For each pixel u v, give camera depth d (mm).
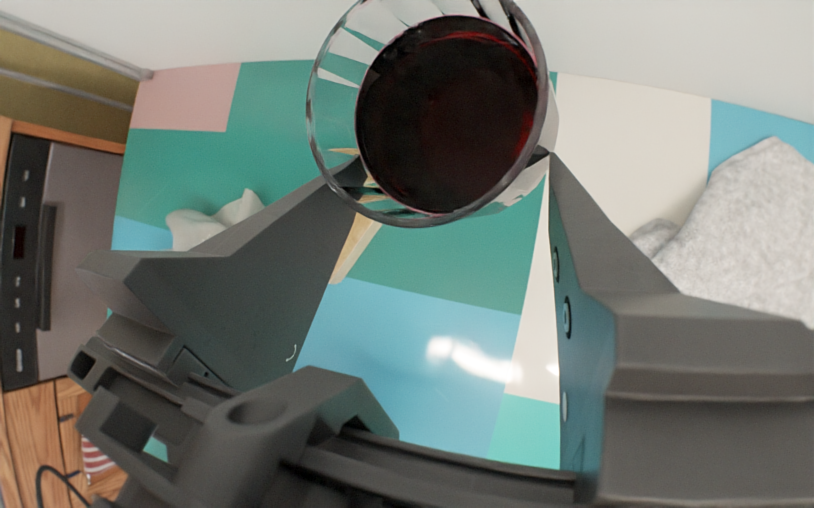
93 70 1190
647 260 58
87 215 809
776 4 175
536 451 389
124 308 74
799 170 289
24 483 616
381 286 451
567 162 393
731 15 208
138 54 516
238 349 88
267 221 95
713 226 304
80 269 68
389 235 450
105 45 476
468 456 52
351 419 59
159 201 572
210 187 537
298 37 424
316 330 475
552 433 386
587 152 387
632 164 372
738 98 320
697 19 229
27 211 649
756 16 196
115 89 1307
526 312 401
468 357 418
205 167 541
